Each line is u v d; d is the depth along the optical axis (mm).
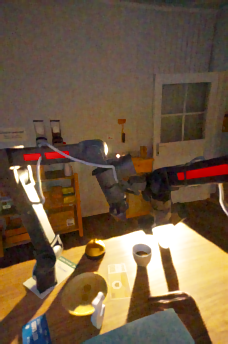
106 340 390
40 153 509
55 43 2344
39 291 606
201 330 494
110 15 2475
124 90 2713
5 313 565
